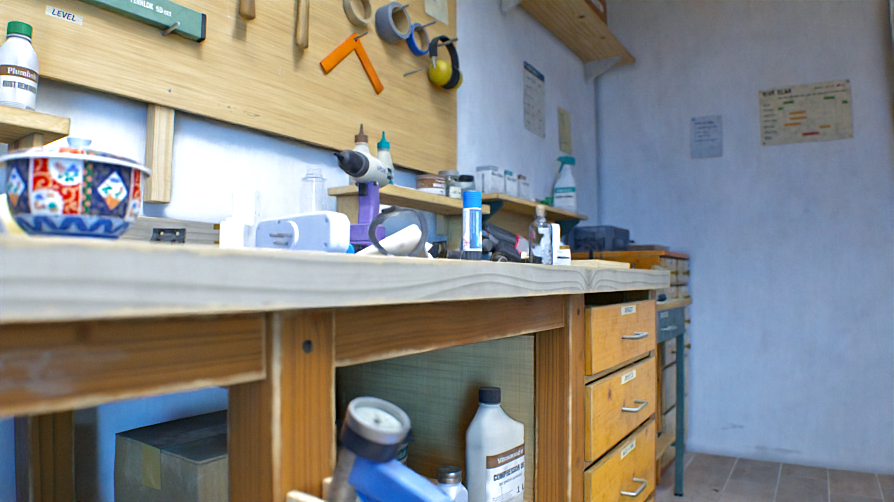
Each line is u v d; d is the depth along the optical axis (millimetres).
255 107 1198
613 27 3113
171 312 349
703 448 2743
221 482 705
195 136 1126
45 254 288
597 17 2504
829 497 2088
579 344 1013
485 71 2120
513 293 730
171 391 394
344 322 543
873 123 2385
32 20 833
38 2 840
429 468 1152
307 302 443
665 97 2936
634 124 3027
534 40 2500
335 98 1399
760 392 2610
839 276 2444
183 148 1104
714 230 2771
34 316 282
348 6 1414
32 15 833
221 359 430
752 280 2659
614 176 3080
